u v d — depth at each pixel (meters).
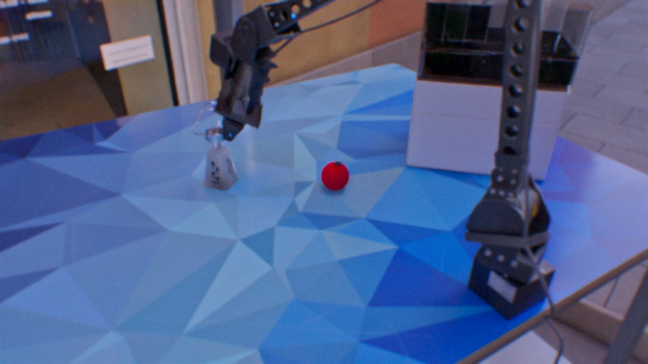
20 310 0.716
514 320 0.715
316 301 0.740
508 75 0.601
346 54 2.111
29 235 0.864
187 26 1.567
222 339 0.676
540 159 1.020
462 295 0.756
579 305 1.746
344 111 1.356
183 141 1.183
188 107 1.360
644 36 4.834
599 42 4.631
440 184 1.034
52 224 0.893
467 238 0.699
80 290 0.752
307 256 0.828
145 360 0.645
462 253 0.842
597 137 2.881
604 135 2.906
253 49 0.822
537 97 0.955
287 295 0.749
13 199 0.959
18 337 0.674
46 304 0.726
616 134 2.920
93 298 0.738
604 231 0.903
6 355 0.649
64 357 0.647
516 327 0.706
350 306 0.732
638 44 4.588
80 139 1.182
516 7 0.563
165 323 0.698
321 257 0.826
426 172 1.076
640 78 3.778
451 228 0.903
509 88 0.632
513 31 0.576
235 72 0.918
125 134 1.210
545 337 1.763
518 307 0.707
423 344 0.674
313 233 0.882
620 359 1.211
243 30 0.818
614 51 4.385
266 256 0.826
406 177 1.056
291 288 0.762
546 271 0.709
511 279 0.693
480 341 0.681
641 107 3.283
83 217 0.912
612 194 1.012
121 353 0.654
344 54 2.100
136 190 0.994
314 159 1.118
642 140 2.857
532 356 1.413
